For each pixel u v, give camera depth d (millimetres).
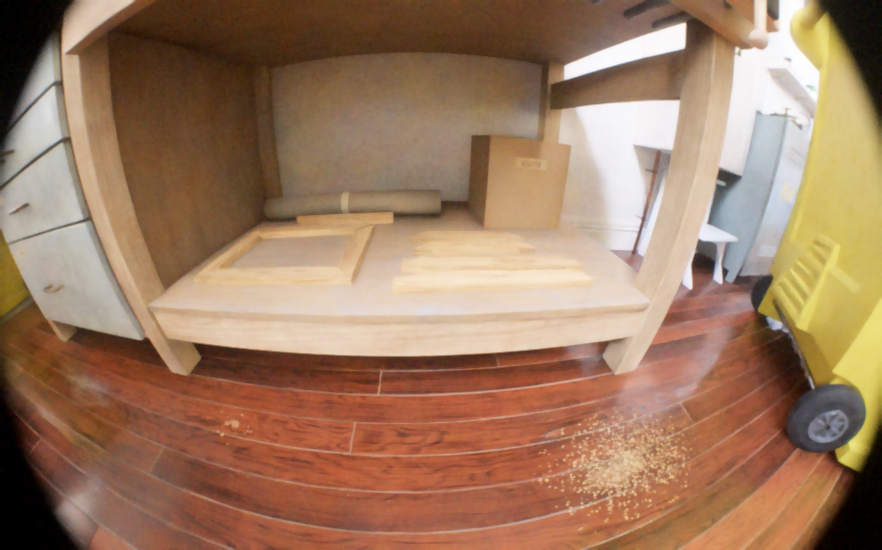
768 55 670
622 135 998
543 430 436
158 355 486
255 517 252
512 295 462
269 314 388
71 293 294
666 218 397
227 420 391
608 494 307
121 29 177
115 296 316
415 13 483
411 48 746
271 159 871
